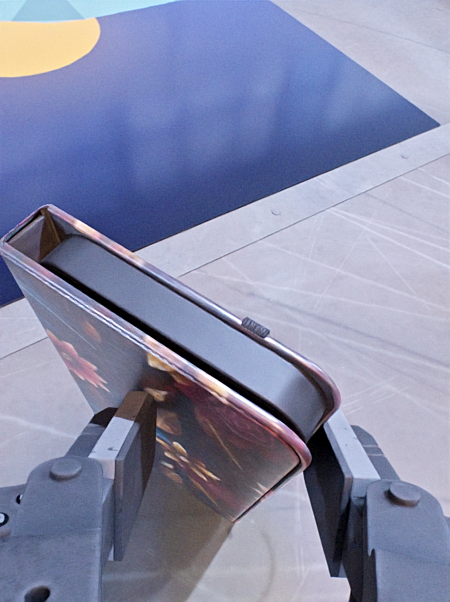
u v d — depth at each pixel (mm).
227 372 85
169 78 403
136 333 86
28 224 101
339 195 342
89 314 91
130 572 193
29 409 228
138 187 321
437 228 334
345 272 301
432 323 285
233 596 192
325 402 91
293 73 430
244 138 365
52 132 345
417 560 52
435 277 307
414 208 344
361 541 73
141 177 327
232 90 403
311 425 87
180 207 314
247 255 300
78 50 414
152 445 115
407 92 439
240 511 166
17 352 244
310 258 304
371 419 244
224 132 367
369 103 415
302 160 357
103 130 352
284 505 215
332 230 321
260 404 117
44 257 101
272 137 370
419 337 278
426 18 544
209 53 435
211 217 312
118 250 96
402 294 295
